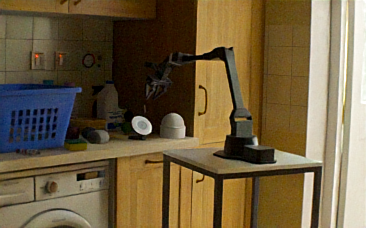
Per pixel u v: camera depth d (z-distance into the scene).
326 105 3.280
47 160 2.301
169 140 2.815
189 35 2.926
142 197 2.733
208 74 2.991
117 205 2.627
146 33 3.117
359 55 3.308
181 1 2.948
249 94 3.244
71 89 2.480
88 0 2.745
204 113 2.935
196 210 3.006
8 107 2.291
